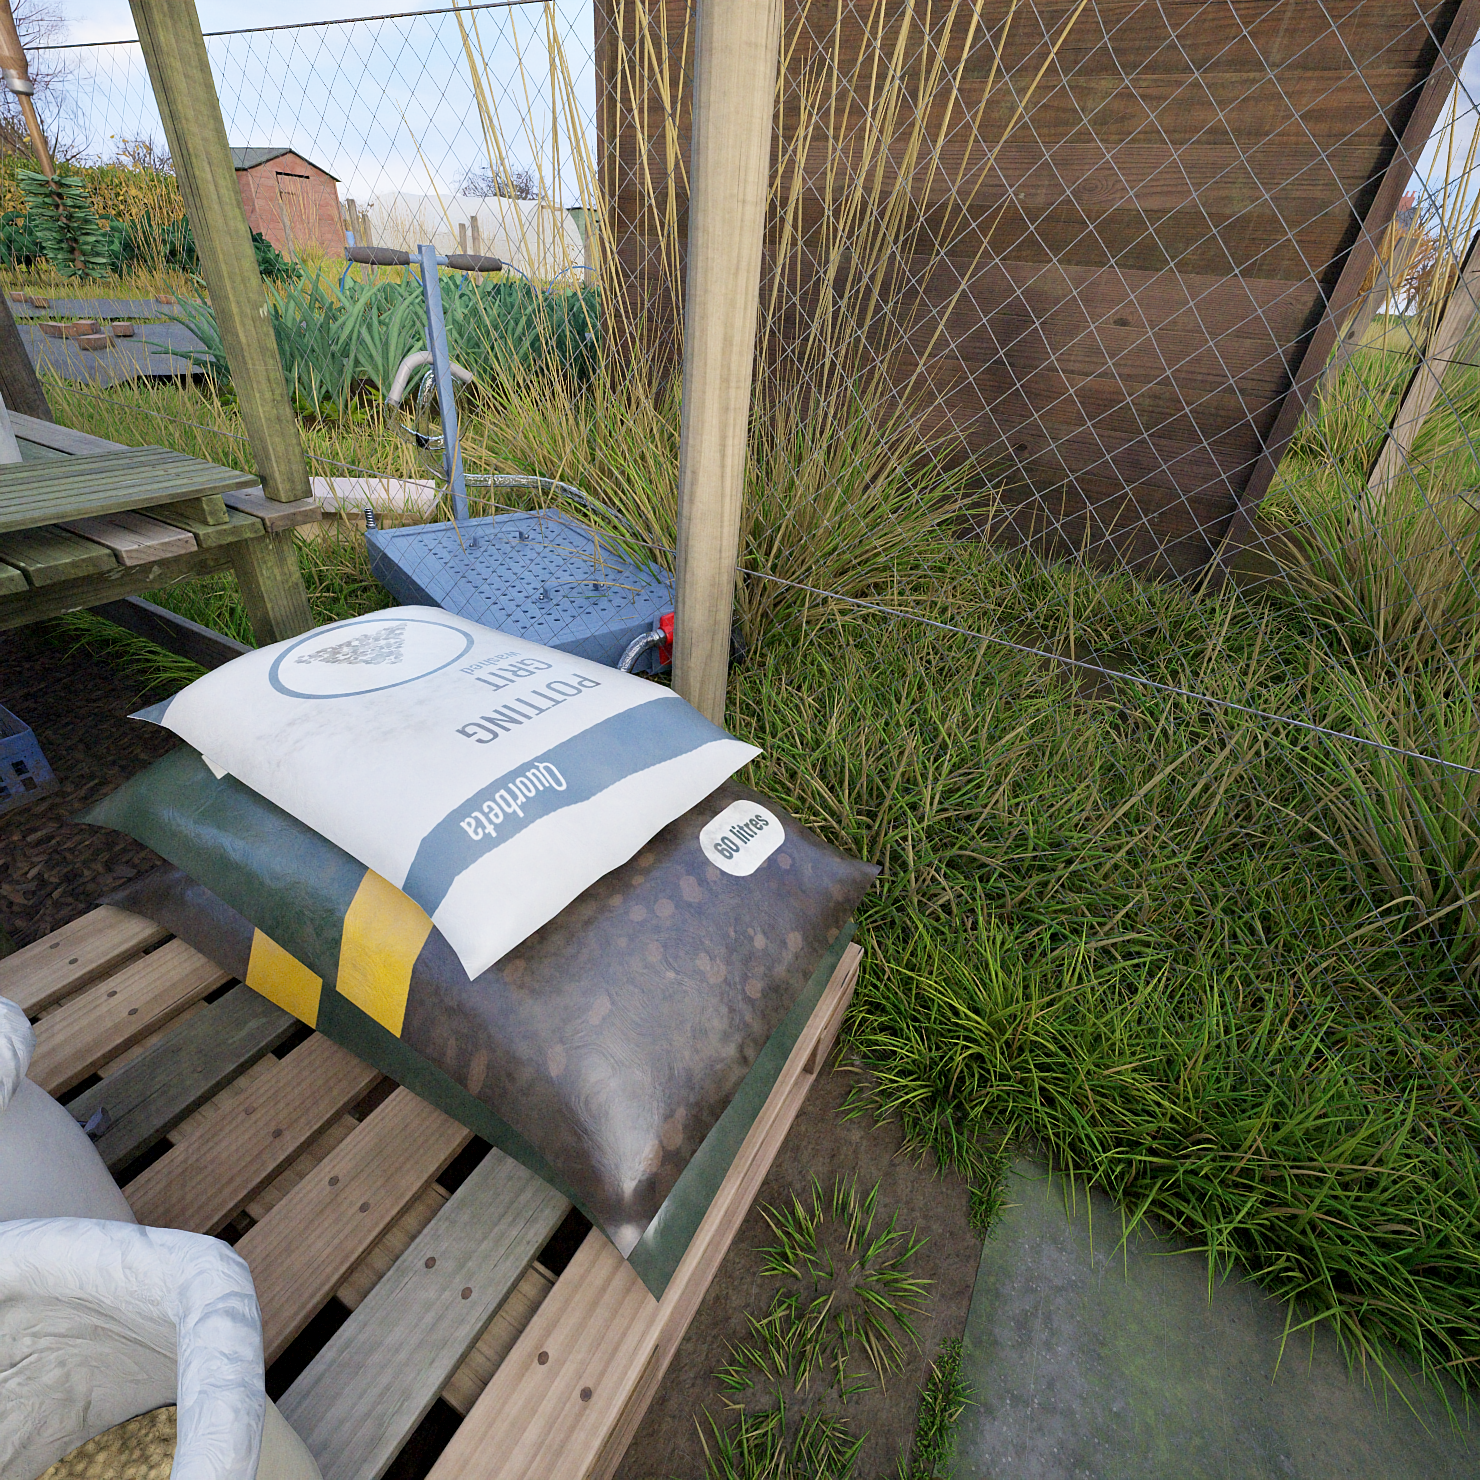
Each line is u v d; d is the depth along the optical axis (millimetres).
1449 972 1032
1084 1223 755
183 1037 724
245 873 648
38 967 779
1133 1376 650
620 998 541
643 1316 560
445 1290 565
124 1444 417
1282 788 1443
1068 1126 814
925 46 1259
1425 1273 706
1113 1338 673
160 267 8713
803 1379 630
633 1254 561
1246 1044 950
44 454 1108
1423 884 1108
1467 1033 967
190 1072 695
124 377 3603
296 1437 377
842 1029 932
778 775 1302
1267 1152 774
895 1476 586
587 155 1466
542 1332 547
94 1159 505
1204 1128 797
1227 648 1832
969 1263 718
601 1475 535
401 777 568
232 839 661
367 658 741
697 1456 588
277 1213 601
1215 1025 882
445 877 517
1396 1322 675
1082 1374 649
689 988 571
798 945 658
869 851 1188
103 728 1356
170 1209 598
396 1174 632
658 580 1686
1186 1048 833
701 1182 608
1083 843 1238
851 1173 783
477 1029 528
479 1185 630
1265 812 1266
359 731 619
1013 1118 796
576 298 4276
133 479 882
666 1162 502
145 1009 747
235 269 855
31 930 967
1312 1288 699
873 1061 877
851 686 1506
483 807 545
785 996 628
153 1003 753
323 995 695
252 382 910
